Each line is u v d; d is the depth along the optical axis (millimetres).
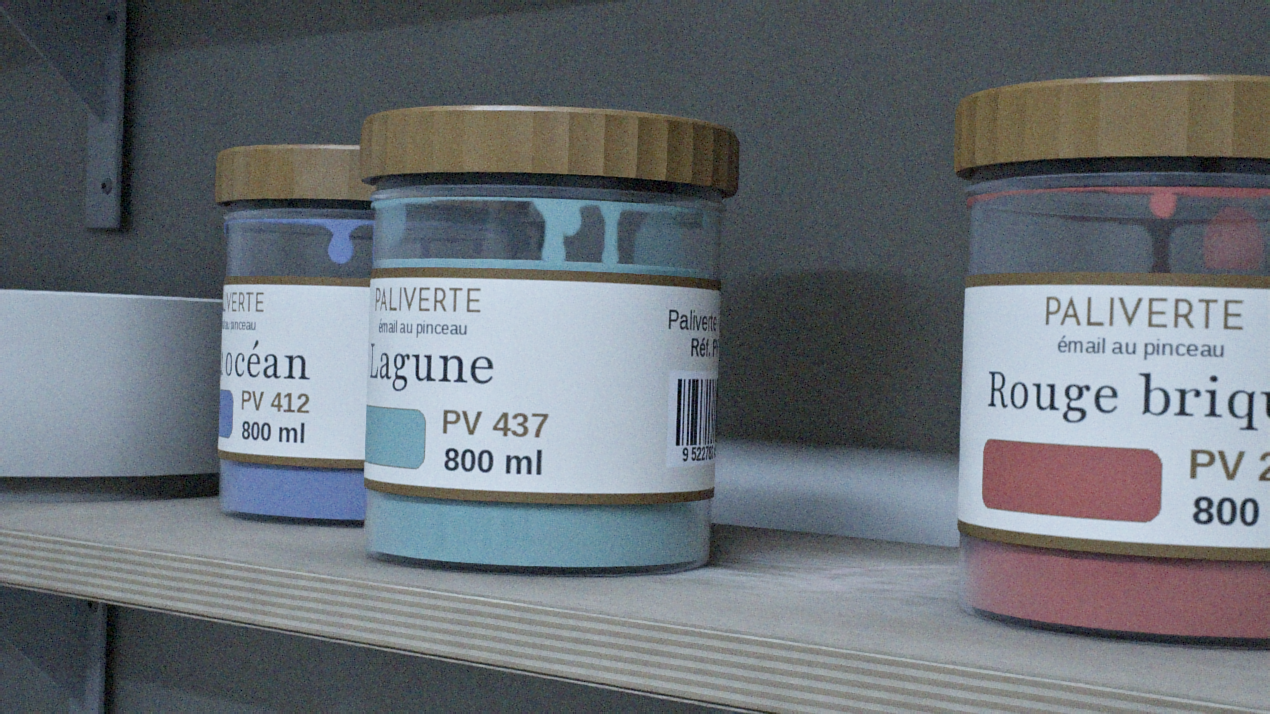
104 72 1007
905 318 721
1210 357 461
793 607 514
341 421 690
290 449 693
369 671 893
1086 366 471
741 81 769
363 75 904
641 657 486
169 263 990
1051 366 477
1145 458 464
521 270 561
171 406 785
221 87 967
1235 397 461
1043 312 478
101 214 1008
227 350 718
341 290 690
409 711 877
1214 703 394
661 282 573
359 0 906
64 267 1045
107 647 1015
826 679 452
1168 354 463
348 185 686
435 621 530
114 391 768
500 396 562
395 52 891
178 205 986
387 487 581
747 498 764
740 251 768
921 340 716
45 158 1057
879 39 730
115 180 1002
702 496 592
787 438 752
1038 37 689
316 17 925
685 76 787
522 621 510
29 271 1064
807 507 746
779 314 756
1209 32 651
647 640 484
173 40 991
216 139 969
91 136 1014
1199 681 415
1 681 1073
